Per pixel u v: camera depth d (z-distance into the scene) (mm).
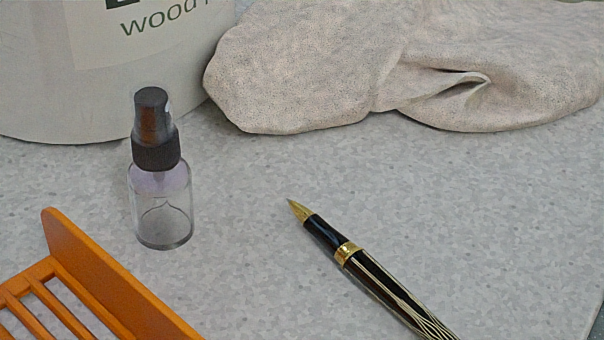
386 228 430
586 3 559
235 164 460
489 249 422
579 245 425
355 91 469
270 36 466
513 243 425
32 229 424
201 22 446
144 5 410
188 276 406
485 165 464
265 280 405
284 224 431
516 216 438
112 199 440
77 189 444
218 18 462
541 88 478
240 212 436
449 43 510
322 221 417
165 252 416
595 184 455
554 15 556
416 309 382
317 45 490
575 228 433
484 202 444
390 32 487
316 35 490
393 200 444
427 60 486
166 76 449
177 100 466
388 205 441
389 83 479
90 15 401
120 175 452
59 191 443
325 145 472
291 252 418
